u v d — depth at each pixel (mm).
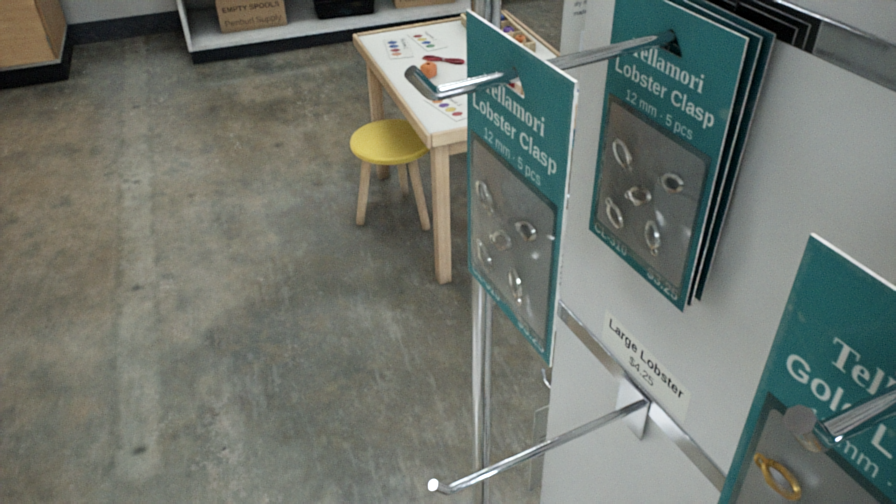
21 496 1621
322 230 2374
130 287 2171
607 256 366
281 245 2316
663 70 263
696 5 249
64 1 3504
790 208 253
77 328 2038
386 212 2445
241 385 1862
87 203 2525
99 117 3020
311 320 2044
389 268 2215
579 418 447
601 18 315
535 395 1816
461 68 2127
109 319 2064
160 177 2647
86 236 2375
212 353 1952
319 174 2640
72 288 2173
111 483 1643
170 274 2215
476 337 461
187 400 1827
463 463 1665
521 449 1691
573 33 429
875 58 207
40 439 1742
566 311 418
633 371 374
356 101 3085
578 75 448
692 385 333
